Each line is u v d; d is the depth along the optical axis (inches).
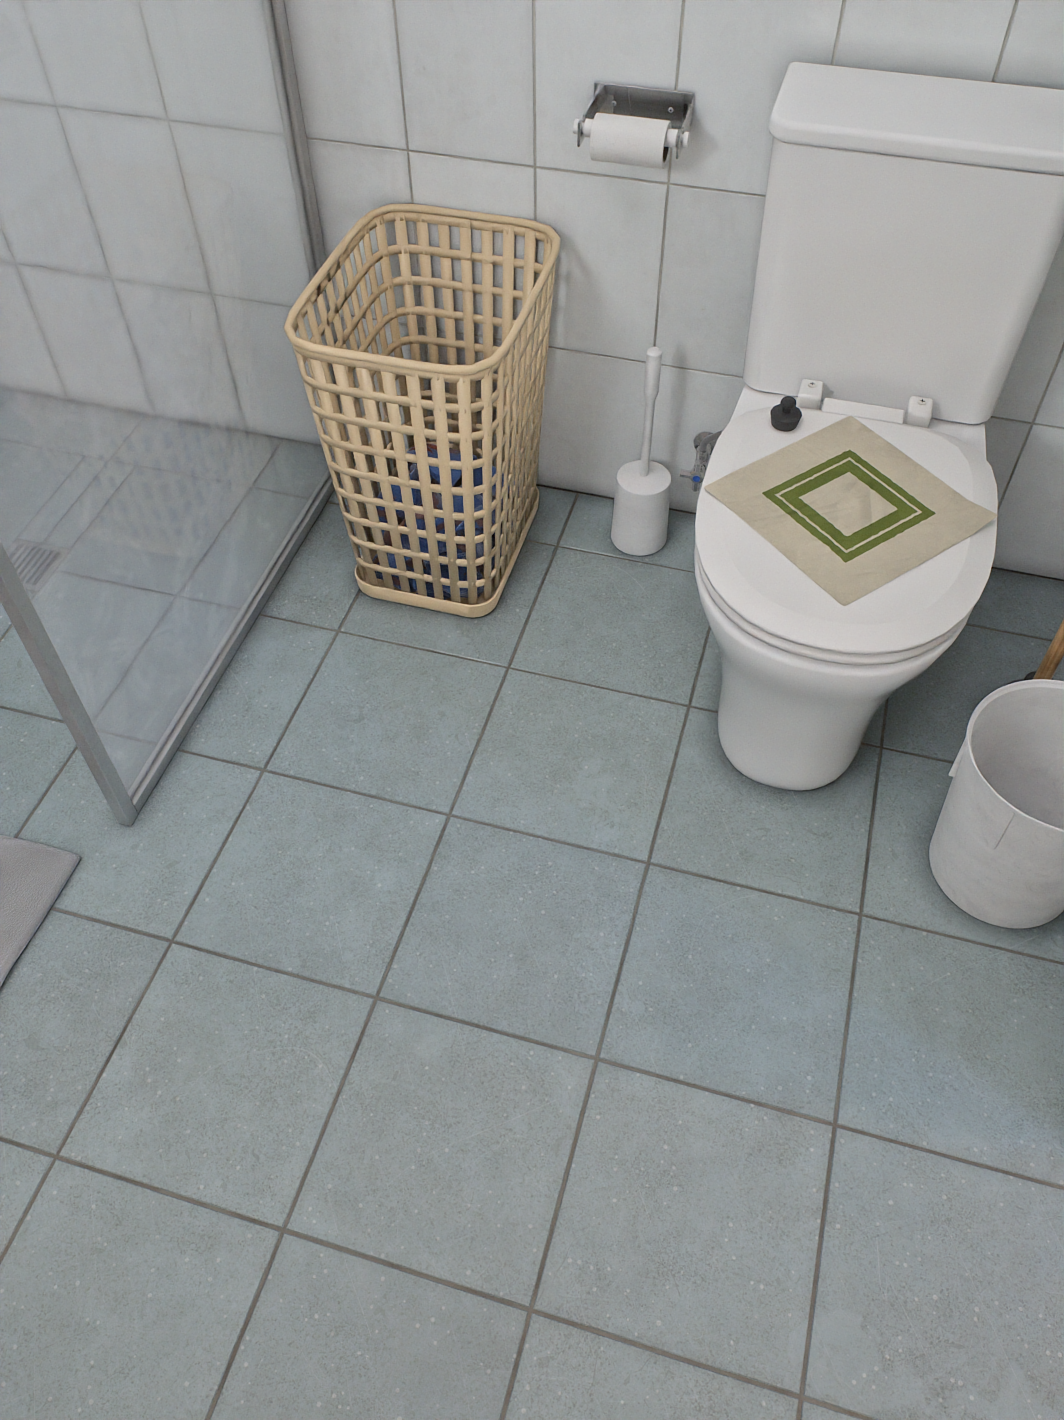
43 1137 54.92
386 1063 57.00
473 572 72.56
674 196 65.10
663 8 57.90
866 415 61.37
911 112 53.77
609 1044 57.45
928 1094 55.66
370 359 60.06
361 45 63.67
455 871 63.89
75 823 66.25
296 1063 57.06
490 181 67.58
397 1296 50.35
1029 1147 54.01
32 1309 50.21
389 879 63.62
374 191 70.23
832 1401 47.64
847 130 52.90
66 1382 48.43
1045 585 77.31
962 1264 50.86
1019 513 74.57
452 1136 54.69
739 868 63.78
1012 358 59.81
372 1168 53.81
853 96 54.92
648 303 70.69
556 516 82.34
